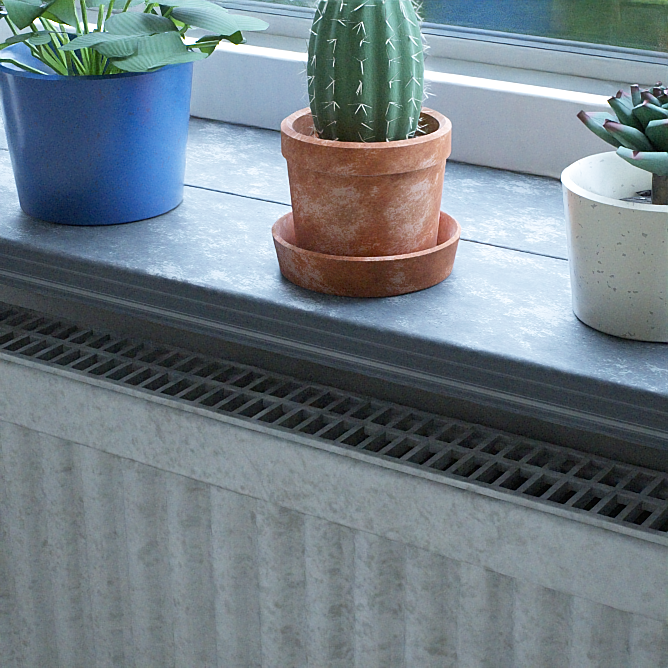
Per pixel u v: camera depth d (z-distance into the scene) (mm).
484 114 1086
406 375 846
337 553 955
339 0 855
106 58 1009
